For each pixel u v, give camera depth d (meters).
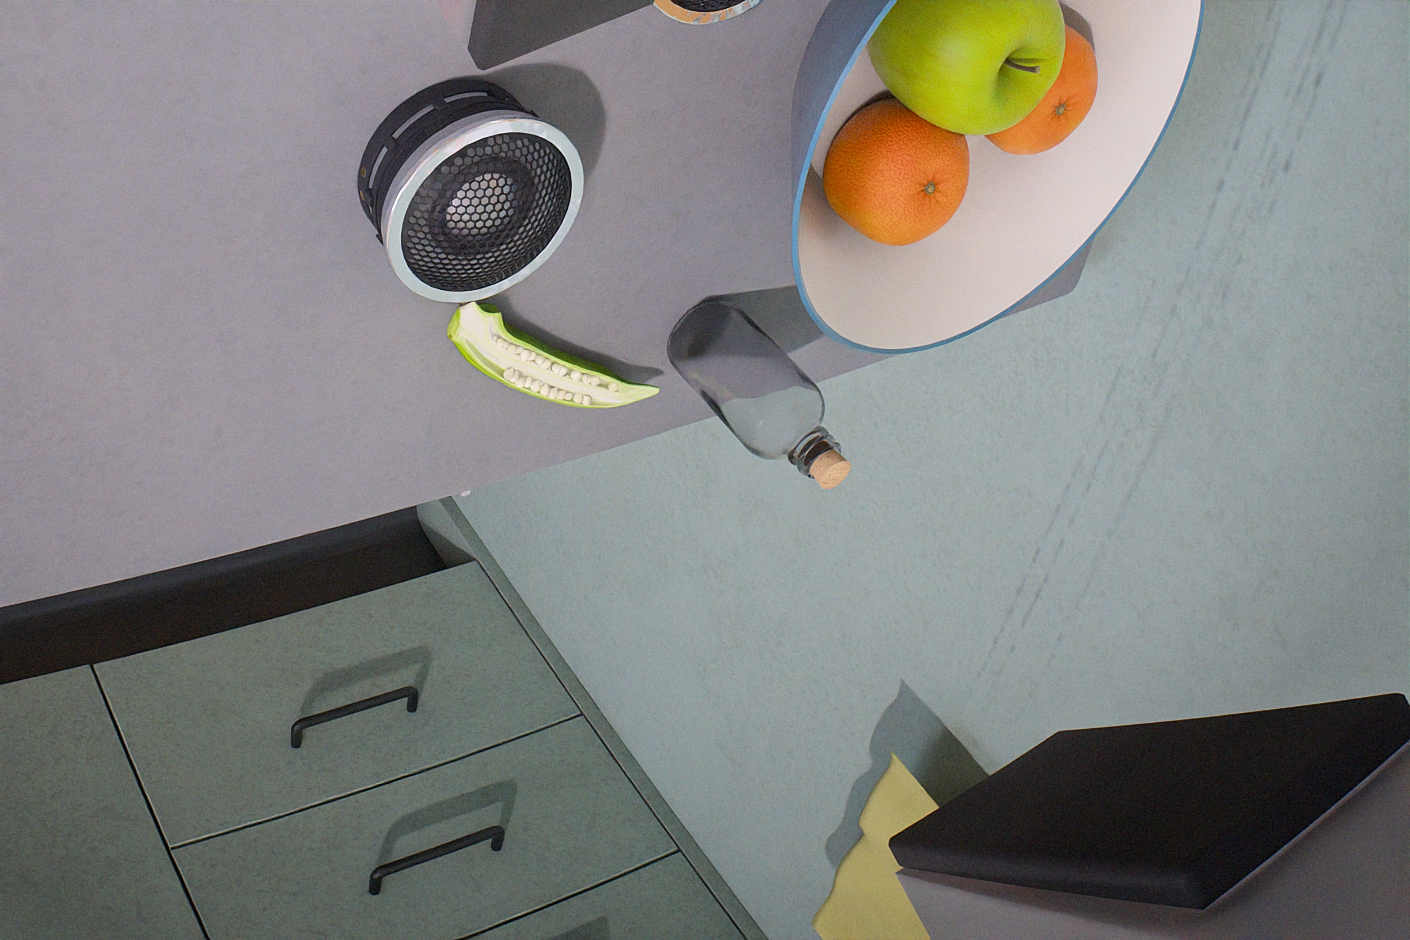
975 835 0.064
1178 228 0.791
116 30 0.454
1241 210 0.751
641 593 1.363
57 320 0.492
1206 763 0.055
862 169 0.606
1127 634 0.840
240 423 0.554
